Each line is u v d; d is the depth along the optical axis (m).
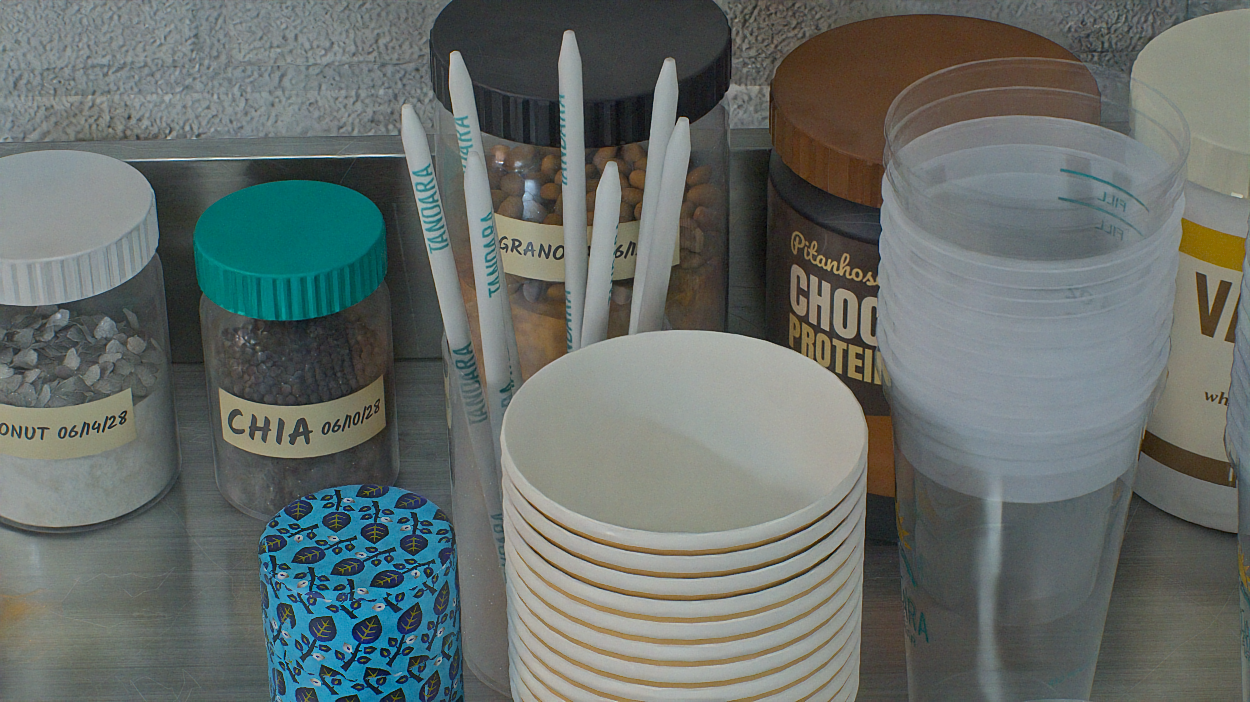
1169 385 1.226
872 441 1.218
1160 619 1.201
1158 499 1.255
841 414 1.028
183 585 1.224
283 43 1.316
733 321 1.350
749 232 1.326
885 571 1.228
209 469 1.289
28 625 1.204
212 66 1.324
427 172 1.074
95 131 1.338
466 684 1.172
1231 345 1.199
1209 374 1.211
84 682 1.175
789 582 0.981
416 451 1.299
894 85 1.201
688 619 0.977
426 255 1.329
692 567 0.964
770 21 1.316
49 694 1.169
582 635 0.991
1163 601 1.210
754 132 1.315
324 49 1.318
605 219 1.038
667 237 1.073
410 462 1.292
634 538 0.961
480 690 1.169
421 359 1.357
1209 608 1.206
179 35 1.315
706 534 0.959
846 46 1.228
